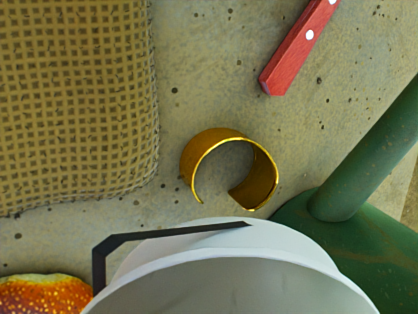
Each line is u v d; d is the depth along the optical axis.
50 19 0.163
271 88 0.271
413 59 0.381
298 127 0.315
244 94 0.272
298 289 0.064
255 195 0.281
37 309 0.197
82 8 0.166
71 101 0.180
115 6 0.171
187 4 0.224
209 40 0.241
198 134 0.258
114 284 0.070
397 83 0.378
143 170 0.216
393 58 0.361
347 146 0.363
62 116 0.180
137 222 0.252
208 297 0.058
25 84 0.167
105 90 0.183
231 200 0.298
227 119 0.270
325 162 0.351
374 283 0.254
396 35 0.352
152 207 0.256
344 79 0.329
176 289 0.061
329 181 0.290
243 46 0.258
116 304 0.061
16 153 0.173
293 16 0.274
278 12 0.265
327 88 0.321
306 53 0.279
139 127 0.201
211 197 0.285
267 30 0.265
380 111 0.376
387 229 0.298
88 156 0.190
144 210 0.253
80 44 0.172
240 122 0.278
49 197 0.193
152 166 0.224
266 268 0.068
